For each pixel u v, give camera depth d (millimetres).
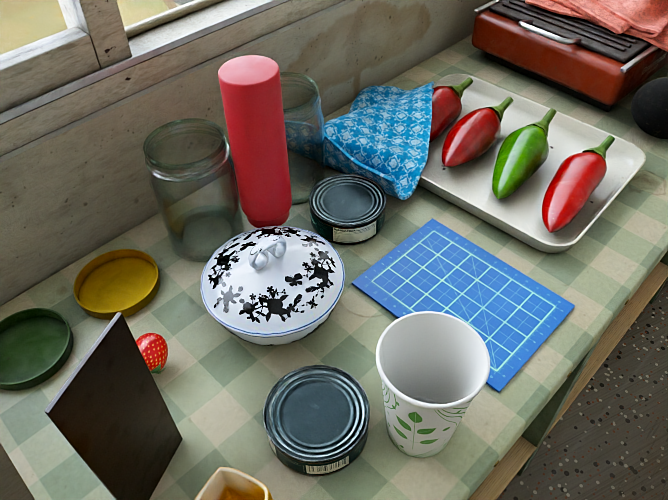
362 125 709
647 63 780
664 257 1529
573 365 526
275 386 475
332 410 462
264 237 544
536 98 829
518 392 502
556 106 814
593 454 1336
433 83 799
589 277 592
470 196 678
